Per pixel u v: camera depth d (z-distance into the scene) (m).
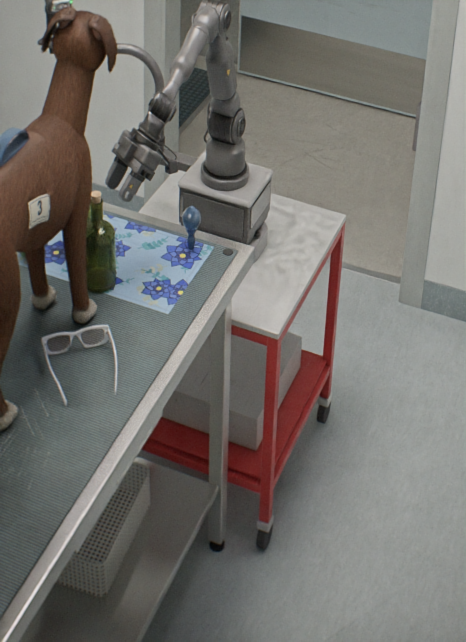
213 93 2.687
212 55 2.612
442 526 3.121
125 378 2.174
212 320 2.381
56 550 1.812
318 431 3.387
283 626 2.786
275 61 5.176
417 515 3.146
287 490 3.176
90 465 1.974
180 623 2.757
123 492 2.790
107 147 4.084
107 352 2.230
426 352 3.747
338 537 3.051
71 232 2.153
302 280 2.840
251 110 4.996
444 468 3.310
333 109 5.080
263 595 2.861
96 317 2.316
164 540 2.679
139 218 2.637
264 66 5.206
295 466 3.257
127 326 2.303
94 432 2.043
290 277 2.845
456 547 3.061
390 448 3.358
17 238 1.955
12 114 4.163
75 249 2.180
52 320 2.291
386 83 5.047
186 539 2.690
